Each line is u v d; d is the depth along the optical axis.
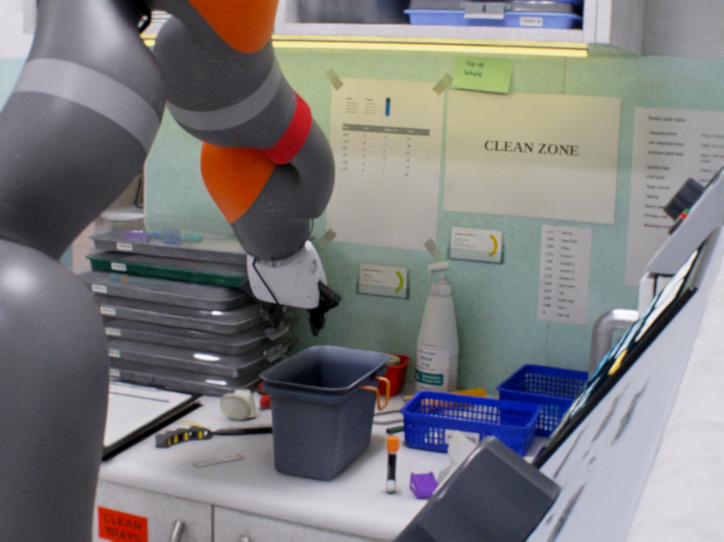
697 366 0.199
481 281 1.836
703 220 0.776
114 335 1.833
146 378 1.829
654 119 1.687
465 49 1.632
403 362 1.871
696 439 0.155
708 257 0.376
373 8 1.815
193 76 1.082
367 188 1.888
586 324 1.777
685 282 0.350
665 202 1.697
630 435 0.193
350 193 1.903
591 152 1.731
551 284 1.788
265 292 1.487
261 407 1.733
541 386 1.787
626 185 1.720
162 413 1.613
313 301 1.472
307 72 1.904
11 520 0.812
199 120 1.140
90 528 0.895
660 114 1.682
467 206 1.825
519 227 1.798
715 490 0.134
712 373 0.192
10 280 0.805
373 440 1.594
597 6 1.334
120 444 1.516
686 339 0.238
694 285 0.318
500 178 1.794
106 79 0.886
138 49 0.919
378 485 1.414
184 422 1.635
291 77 1.917
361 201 1.897
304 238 1.390
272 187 1.274
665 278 0.794
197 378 1.866
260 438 1.583
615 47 1.434
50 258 0.862
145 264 1.778
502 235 1.811
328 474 1.414
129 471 1.446
